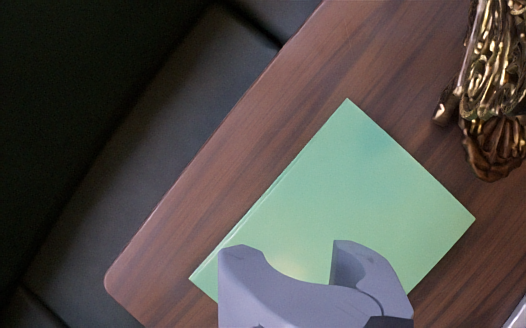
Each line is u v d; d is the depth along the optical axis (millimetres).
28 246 704
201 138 703
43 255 761
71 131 594
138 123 713
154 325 431
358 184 384
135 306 432
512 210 379
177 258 420
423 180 377
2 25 360
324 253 393
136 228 731
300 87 392
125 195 728
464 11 368
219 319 244
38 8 387
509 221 380
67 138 597
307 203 391
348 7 380
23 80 440
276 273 212
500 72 245
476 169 333
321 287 199
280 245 397
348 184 385
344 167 384
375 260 228
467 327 394
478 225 384
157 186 719
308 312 178
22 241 671
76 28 458
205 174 409
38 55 435
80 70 519
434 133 382
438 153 383
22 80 439
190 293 423
